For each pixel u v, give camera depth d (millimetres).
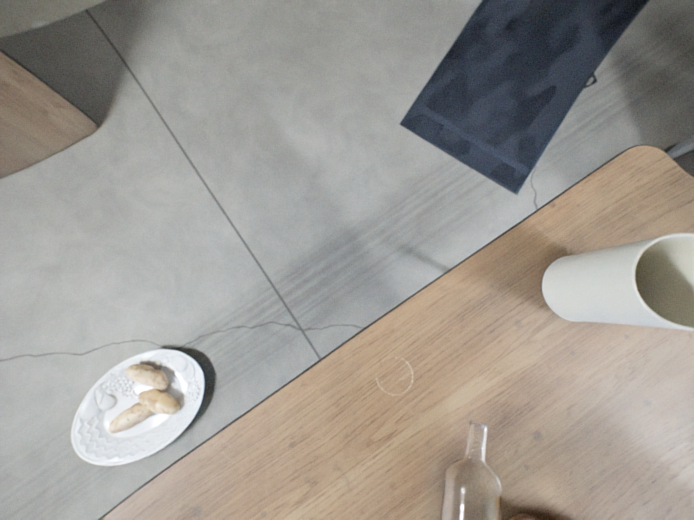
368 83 1415
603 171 602
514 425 555
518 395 560
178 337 1301
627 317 435
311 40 1438
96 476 1248
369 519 540
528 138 1384
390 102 1405
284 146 1386
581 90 1405
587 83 1410
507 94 1406
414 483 546
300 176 1371
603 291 445
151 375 1214
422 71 1420
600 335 571
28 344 1301
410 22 1445
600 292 450
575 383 562
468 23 1442
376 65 1424
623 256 424
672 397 560
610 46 1424
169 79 1420
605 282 440
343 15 1450
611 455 550
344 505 542
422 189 1363
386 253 1334
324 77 1419
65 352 1297
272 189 1366
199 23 1448
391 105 1404
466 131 1388
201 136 1392
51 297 1320
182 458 554
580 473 547
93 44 1437
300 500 543
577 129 1388
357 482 546
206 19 1450
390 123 1395
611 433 554
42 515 1240
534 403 559
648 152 606
